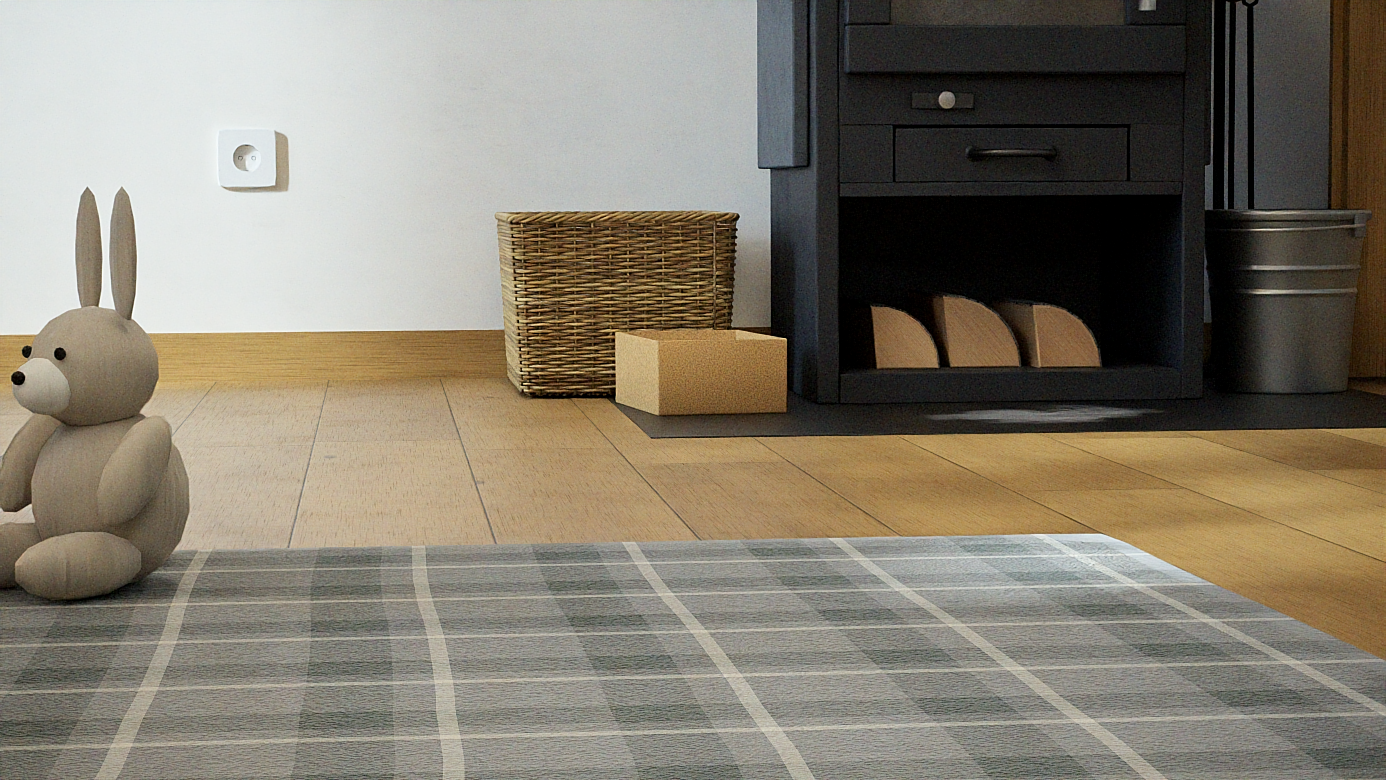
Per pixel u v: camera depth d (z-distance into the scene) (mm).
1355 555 2137
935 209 4021
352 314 4154
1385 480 2675
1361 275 3972
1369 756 1361
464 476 2753
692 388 3449
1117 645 1691
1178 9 3592
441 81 4144
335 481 2712
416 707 1500
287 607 1862
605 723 1453
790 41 3639
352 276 4150
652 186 4188
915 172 3603
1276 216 3700
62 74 4086
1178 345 3667
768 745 1394
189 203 4118
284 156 4128
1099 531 2292
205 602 1885
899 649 1680
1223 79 4118
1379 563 2091
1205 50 3631
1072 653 1663
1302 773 1322
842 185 3592
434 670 1615
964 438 3139
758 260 4212
